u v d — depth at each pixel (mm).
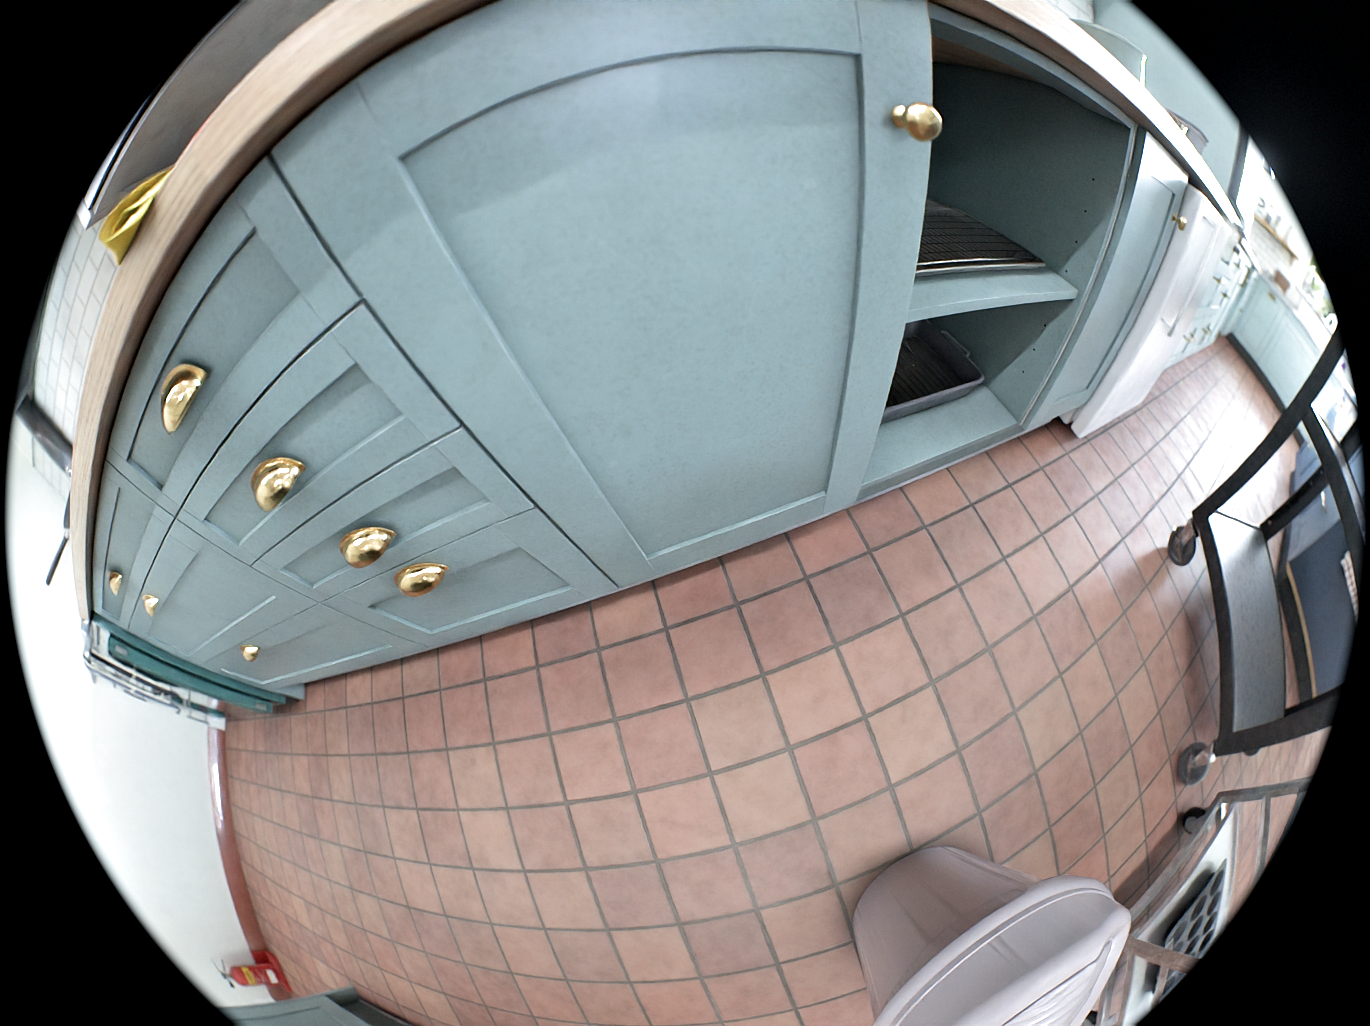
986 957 114
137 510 138
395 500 349
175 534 199
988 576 672
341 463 275
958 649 621
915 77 121
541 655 788
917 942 208
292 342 169
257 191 73
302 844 537
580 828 588
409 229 158
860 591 728
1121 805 300
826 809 538
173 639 332
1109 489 664
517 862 554
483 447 336
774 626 731
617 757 656
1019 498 733
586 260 230
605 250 227
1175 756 268
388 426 272
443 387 264
